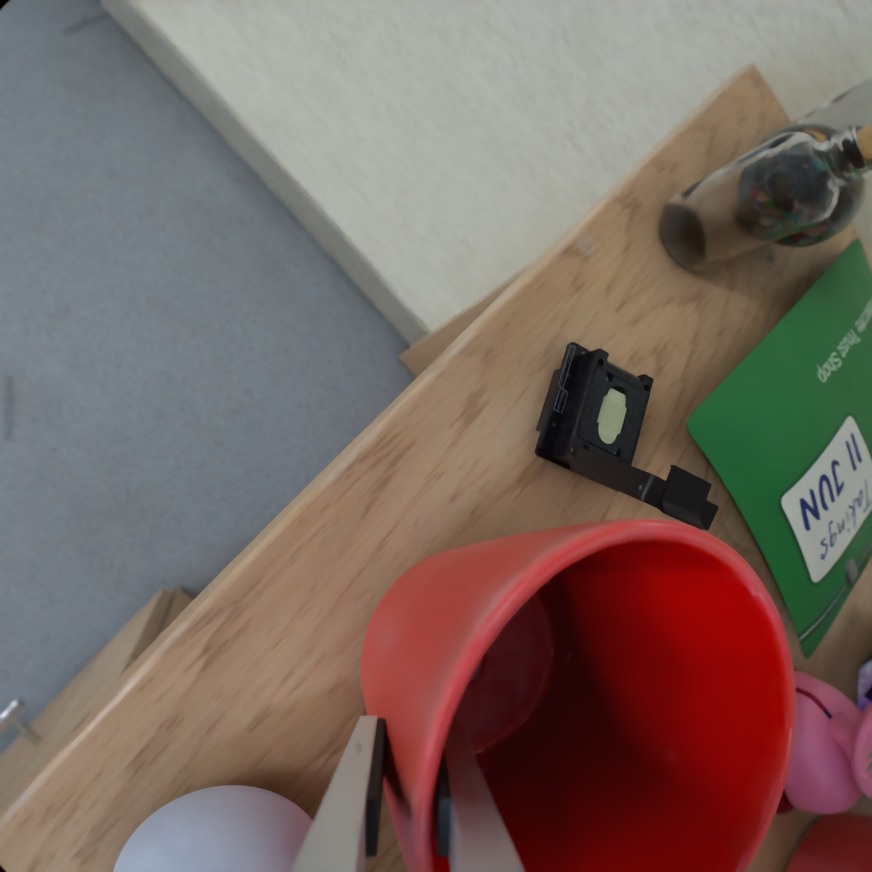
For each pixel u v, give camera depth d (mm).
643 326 243
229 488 836
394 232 756
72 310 758
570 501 220
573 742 177
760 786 127
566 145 468
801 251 303
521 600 98
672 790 144
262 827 130
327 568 177
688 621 147
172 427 808
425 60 495
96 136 782
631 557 139
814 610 251
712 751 141
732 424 233
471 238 653
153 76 822
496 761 182
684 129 269
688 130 270
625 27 356
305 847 71
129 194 800
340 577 179
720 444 232
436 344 825
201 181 848
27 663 697
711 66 338
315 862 68
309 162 766
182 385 818
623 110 407
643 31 350
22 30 727
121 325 786
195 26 686
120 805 145
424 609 127
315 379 904
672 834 134
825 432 247
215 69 738
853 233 333
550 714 191
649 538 112
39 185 744
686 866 125
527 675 196
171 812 132
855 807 298
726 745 139
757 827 123
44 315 741
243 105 764
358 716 178
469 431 203
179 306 823
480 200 594
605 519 226
